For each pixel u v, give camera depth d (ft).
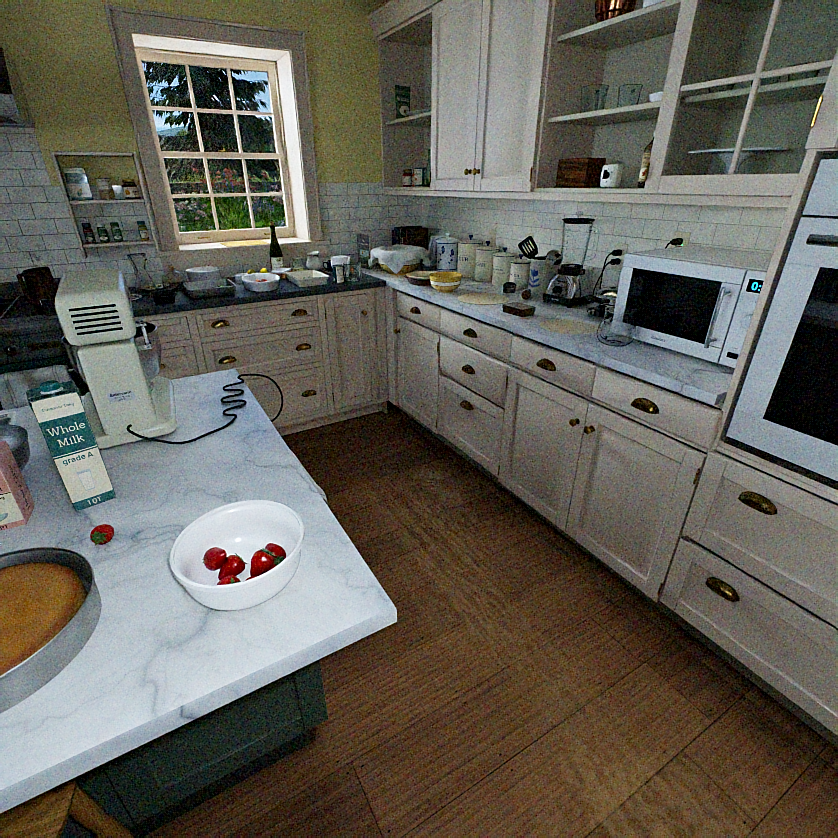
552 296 7.250
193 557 2.231
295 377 9.165
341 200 10.252
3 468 2.546
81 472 2.723
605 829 3.801
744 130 4.359
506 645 5.315
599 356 5.206
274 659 1.909
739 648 4.650
